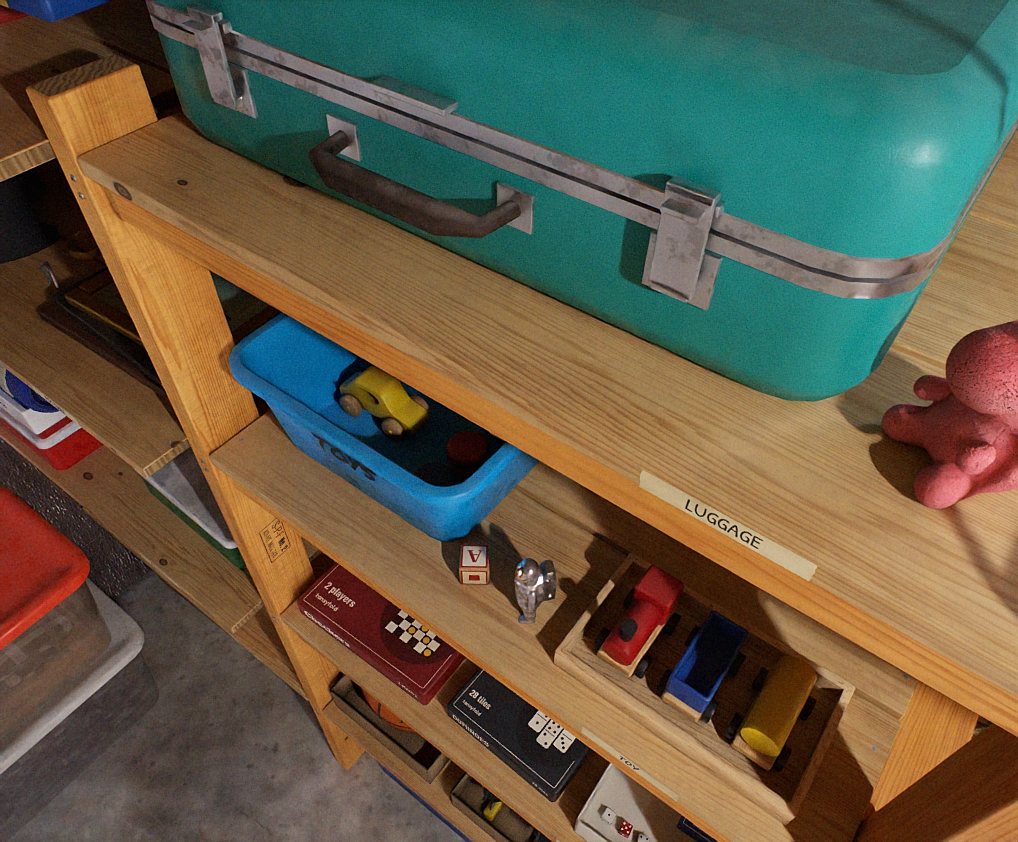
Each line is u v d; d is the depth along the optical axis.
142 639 1.799
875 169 0.347
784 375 0.448
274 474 0.958
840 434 0.469
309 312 0.592
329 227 0.605
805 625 0.834
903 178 0.347
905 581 0.402
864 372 0.447
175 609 2.204
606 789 1.121
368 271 0.568
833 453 0.459
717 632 0.786
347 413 1.018
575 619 0.834
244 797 1.874
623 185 0.429
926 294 0.562
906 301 0.414
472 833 1.465
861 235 0.371
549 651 0.809
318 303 0.565
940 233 0.380
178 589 1.801
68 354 1.095
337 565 1.312
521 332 0.526
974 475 0.418
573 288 0.505
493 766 1.144
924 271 0.396
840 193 0.362
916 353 0.523
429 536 0.894
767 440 0.465
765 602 0.852
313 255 0.580
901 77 0.345
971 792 0.493
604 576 0.870
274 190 0.639
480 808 1.491
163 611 2.199
